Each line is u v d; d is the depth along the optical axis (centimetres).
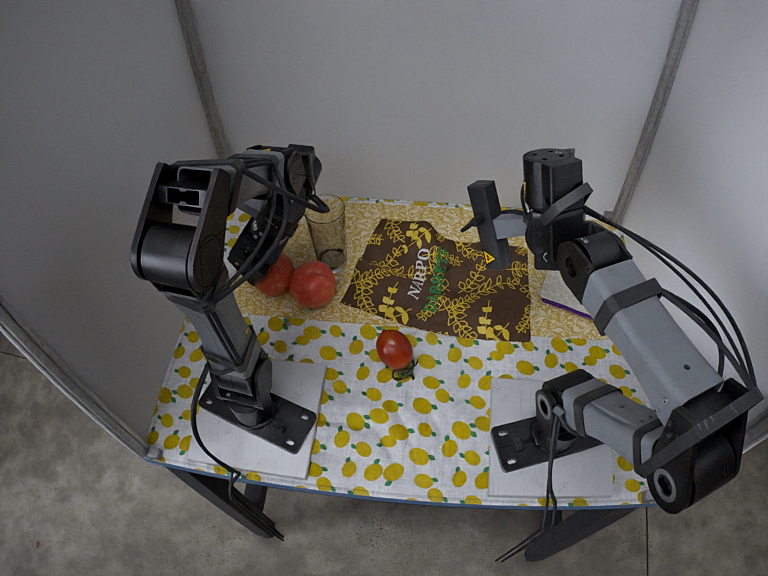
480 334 89.9
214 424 80.1
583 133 91.2
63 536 136.5
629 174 96.0
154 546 137.2
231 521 143.5
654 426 48.1
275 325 93.1
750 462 143.1
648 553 130.0
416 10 76.7
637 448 48.2
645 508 139.1
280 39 83.2
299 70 88.1
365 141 99.6
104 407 64.5
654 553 129.7
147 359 80.7
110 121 64.5
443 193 108.1
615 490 71.9
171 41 77.6
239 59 87.0
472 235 104.2
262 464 76.0
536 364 86.5
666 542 131.3
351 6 77.3
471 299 93.8
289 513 145.4
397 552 137.5
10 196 46.5
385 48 83.0
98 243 65.1
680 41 70.7
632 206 98.5
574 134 91.7
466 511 144.2
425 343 89.9
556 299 91.8
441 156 100.4
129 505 145.1
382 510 145.5
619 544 133.2
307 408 81.7
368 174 106.4
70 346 59.5
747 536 128.3
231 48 85.2
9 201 46.4
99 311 66.3
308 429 78.5
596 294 50.6
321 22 80.1
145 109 73.4
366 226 106.6
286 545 139.2
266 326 93.0
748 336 53.4
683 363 42.7
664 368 42.7
